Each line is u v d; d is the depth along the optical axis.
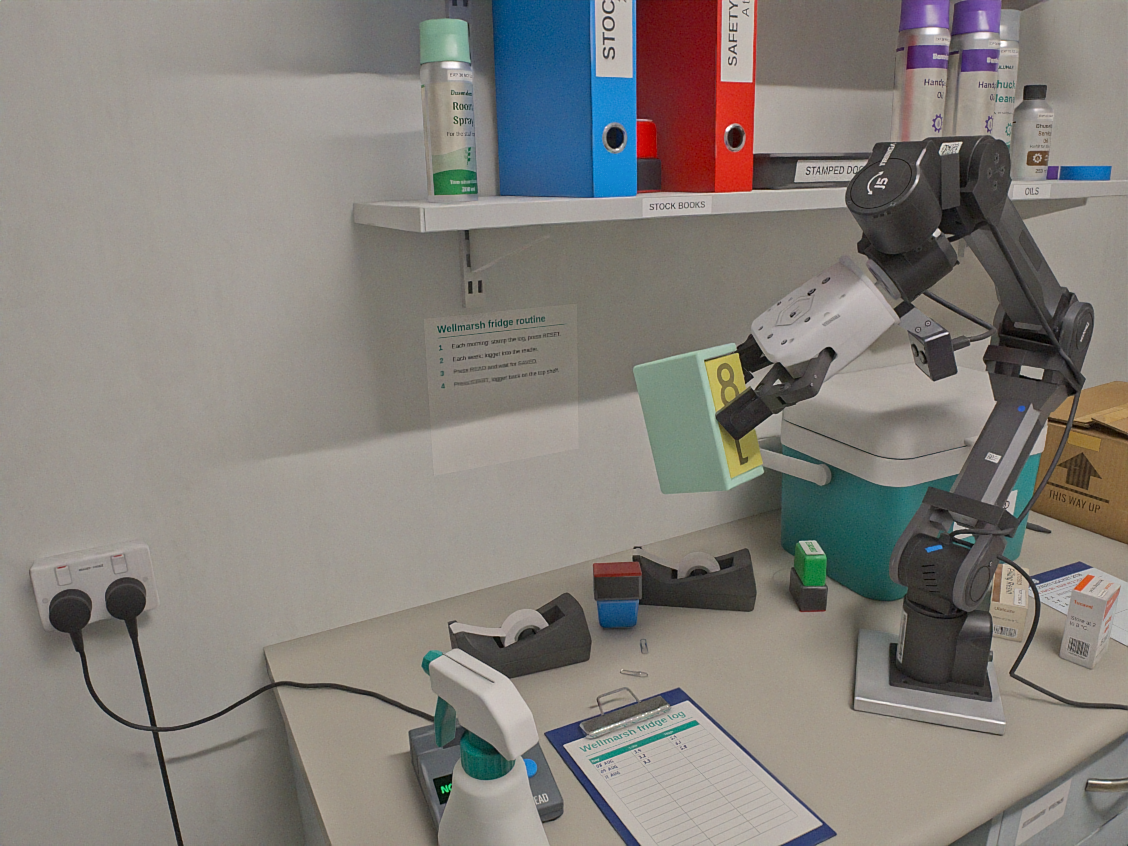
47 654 0.869
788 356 0.666
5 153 0.741
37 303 0.785
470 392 1.028
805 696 0.862
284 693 0.893
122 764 0.937
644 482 1.197
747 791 0.725
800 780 0.742
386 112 0.896
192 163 0.819
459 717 0.516
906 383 1.118
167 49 0.782
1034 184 1.076
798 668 0.912
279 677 0.922
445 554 1.071
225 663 0.967
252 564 0.953
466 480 1.058
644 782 0.741
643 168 0.881
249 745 1.007
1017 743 0.775
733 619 1.017
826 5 1.138
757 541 1.227
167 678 0.938
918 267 0.653
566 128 0.802
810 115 1.173
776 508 1.341
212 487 0.909
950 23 1.259
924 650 0.832
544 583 1.121
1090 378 1.700
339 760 0.787
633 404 1.153
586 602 1.069
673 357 0.716
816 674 0.899
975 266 1.429
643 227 1.088
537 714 0.849
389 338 0.963
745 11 0.806
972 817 0.701
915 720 0.816
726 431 0.711
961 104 1.067
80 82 0.755
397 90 0.896
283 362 0.912
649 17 0.896
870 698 0.828
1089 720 0.801
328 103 0.866
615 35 0.748
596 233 1.057
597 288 1.078
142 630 0.911
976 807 0.706
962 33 1.047
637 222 1.082
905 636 0.849
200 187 0.828
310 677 0.921
